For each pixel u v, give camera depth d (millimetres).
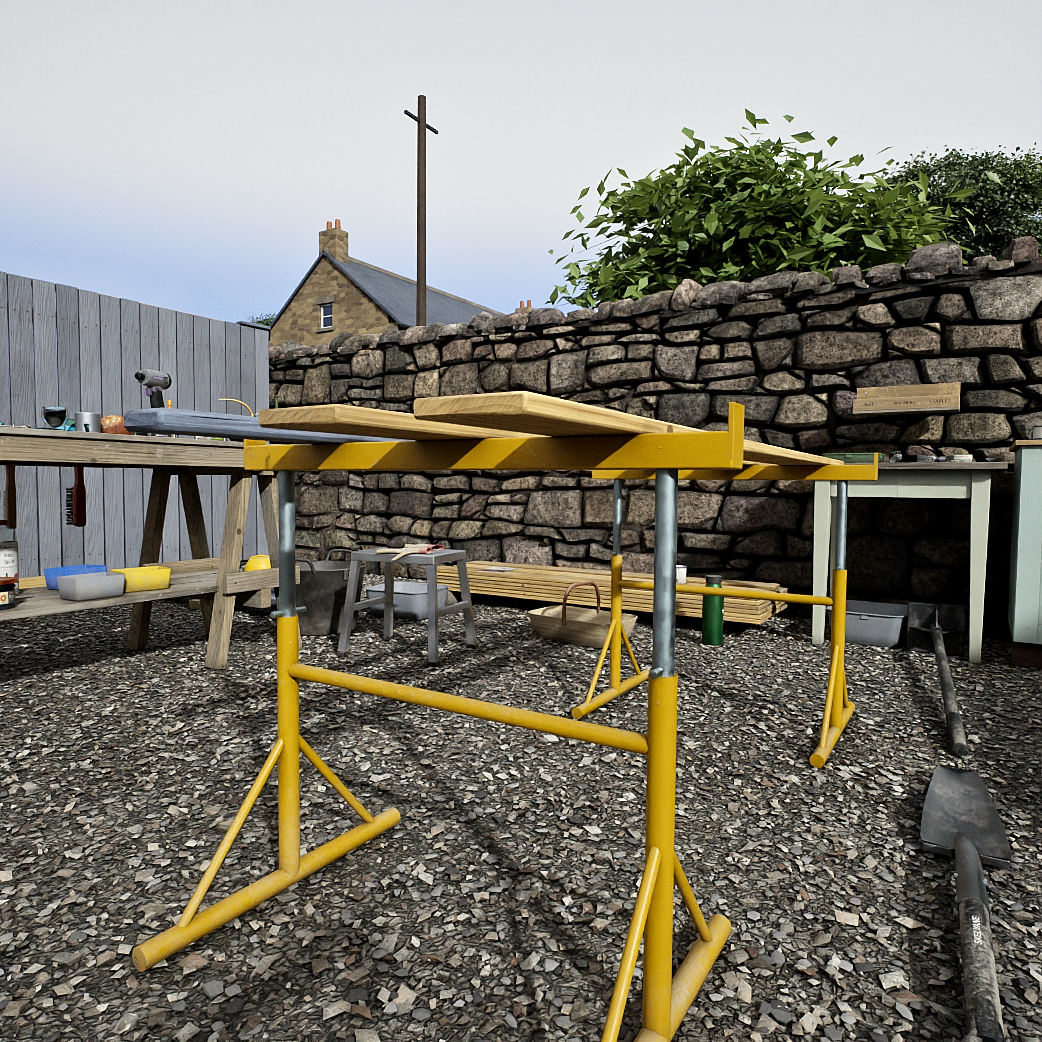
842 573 1869
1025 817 1438
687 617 3515
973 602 2725
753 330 3766
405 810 1455
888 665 2693
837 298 3484
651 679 816
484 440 919
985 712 2133
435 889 1165
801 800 1524
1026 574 2609
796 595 1939
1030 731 1971
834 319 3507
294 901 1139
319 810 1455
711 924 1033
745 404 3734
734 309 3746
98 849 1293
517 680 2431
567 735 882
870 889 1188
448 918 1086
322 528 5499
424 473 4995
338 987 944
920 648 2904
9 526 2556
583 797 1528
